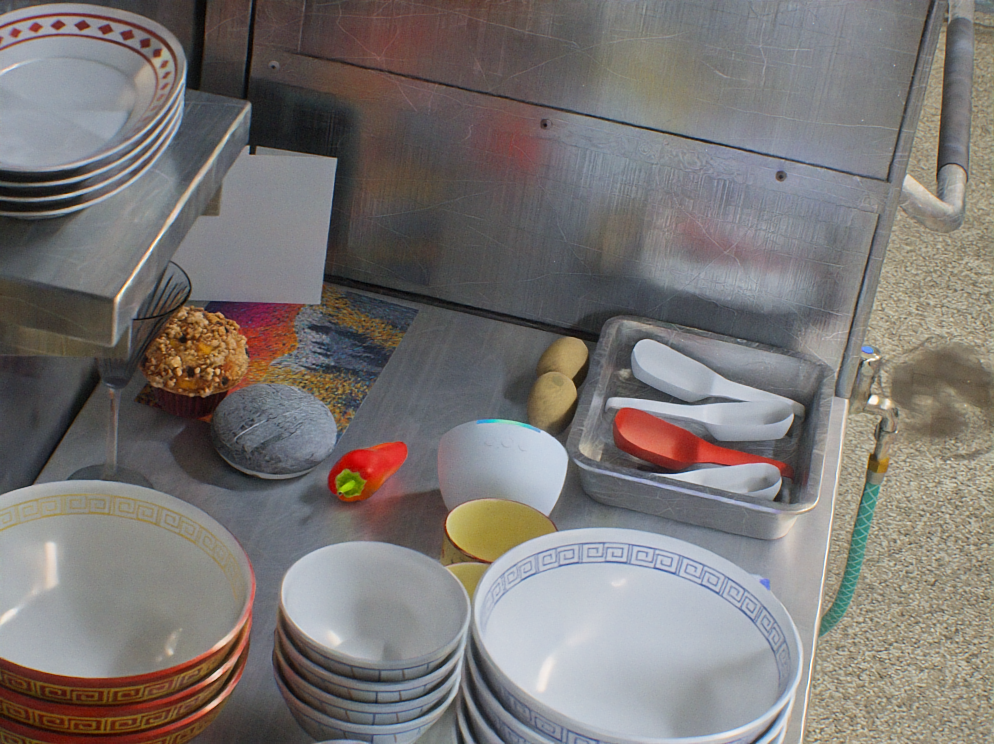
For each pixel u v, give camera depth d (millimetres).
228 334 1881
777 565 1851
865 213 1989
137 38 1436
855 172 1972
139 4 1817
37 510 1572
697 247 2034
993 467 3528
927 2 1887
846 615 3170
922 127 4490
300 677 1533
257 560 1762
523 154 2021
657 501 1866
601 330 2092
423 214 2067
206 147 1427
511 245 2066
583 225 2044
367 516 1827
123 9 1777
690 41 1941
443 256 2084
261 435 1830
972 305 3935
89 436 1862
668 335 2040
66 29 1437
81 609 1577
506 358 2047
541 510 1805
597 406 1951
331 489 1831
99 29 1441
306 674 1529
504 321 2105
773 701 1458
